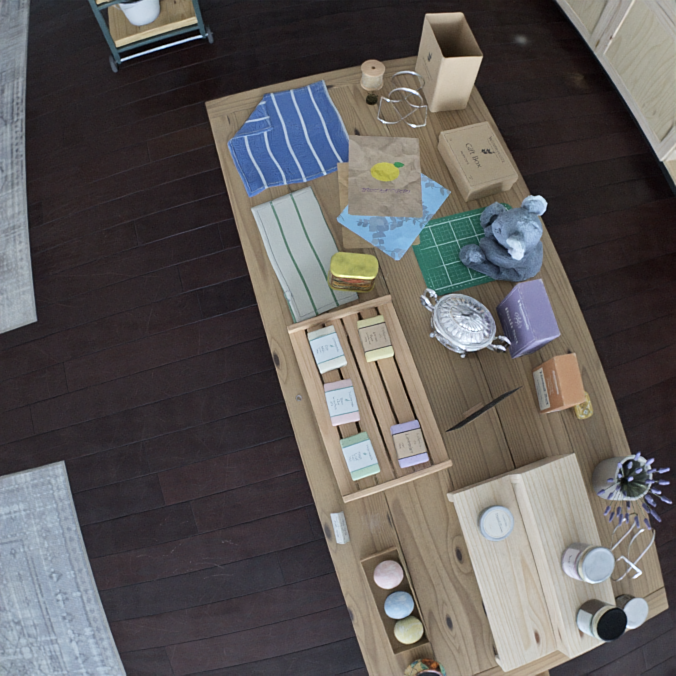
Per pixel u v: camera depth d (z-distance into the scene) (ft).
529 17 8.241
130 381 6.623
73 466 6.347
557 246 7.101
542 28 8.177
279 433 6.478
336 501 3.642
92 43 8.066
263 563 6.092
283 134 4.346
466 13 8.210
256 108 4.404
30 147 7.524
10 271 6.982
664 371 6.666
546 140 7.540
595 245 7.114
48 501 6.213
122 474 6.334
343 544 3.569
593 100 7.779
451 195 4.217
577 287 6.955
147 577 6.024
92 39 8.093
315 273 4.035
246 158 4.288
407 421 3.710
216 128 4.373
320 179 4.244
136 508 6.234
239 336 6.771
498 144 4.102
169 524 6.193
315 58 7.883
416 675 3.060
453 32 4.128
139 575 6.028
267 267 4.058
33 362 6.674
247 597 5.986
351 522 3.606
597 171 7.424
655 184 7.401
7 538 6.072
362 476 3.533
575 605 3.017
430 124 4.389
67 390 6.586
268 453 6.418
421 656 3.363
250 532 6.183
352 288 3.950
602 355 6.722
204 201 7.239
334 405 3.646
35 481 6.271
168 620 5.894
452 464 3.704
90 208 7.229
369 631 3.414
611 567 2.768
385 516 3.616
